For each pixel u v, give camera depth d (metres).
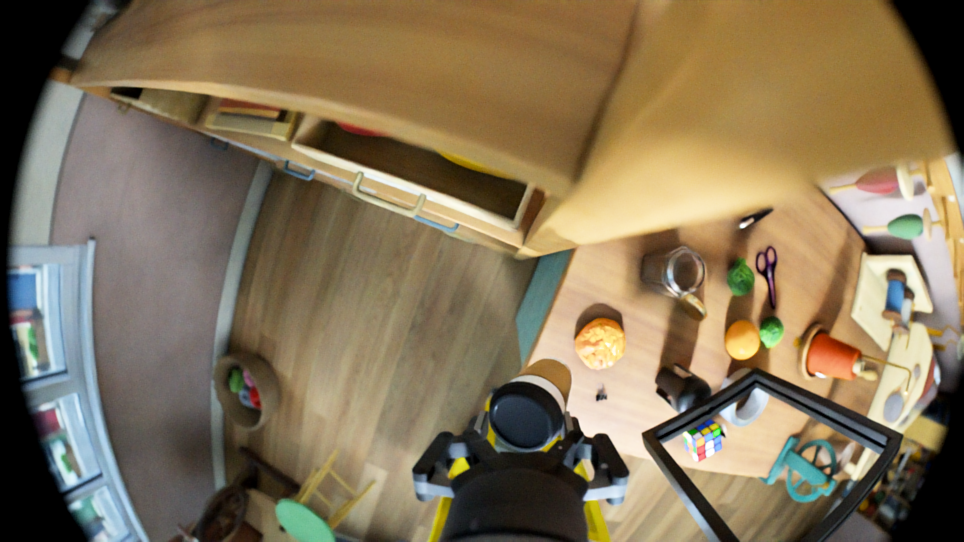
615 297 0.514
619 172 0.066
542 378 0.275
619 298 0.514
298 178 1.362
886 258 0.367
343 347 1.368
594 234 0.149
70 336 0.397
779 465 0.486
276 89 0.095
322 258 1.363
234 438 1.434
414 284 1.342
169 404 0.962
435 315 1.341
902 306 0.339
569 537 0.103
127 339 0.689
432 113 0.092
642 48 0.055
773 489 1.262
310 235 1.364
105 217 0.503
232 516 1.428
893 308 0.331
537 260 1.315
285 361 1.389
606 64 0.089
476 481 0.146
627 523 1.320
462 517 0.119
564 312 0.519
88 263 0.444
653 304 0.511
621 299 0.513
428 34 0.092
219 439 1.397
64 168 0.259
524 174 0.100
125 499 0.494
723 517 1.287
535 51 0.090
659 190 0.065
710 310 0.505
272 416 1.406
